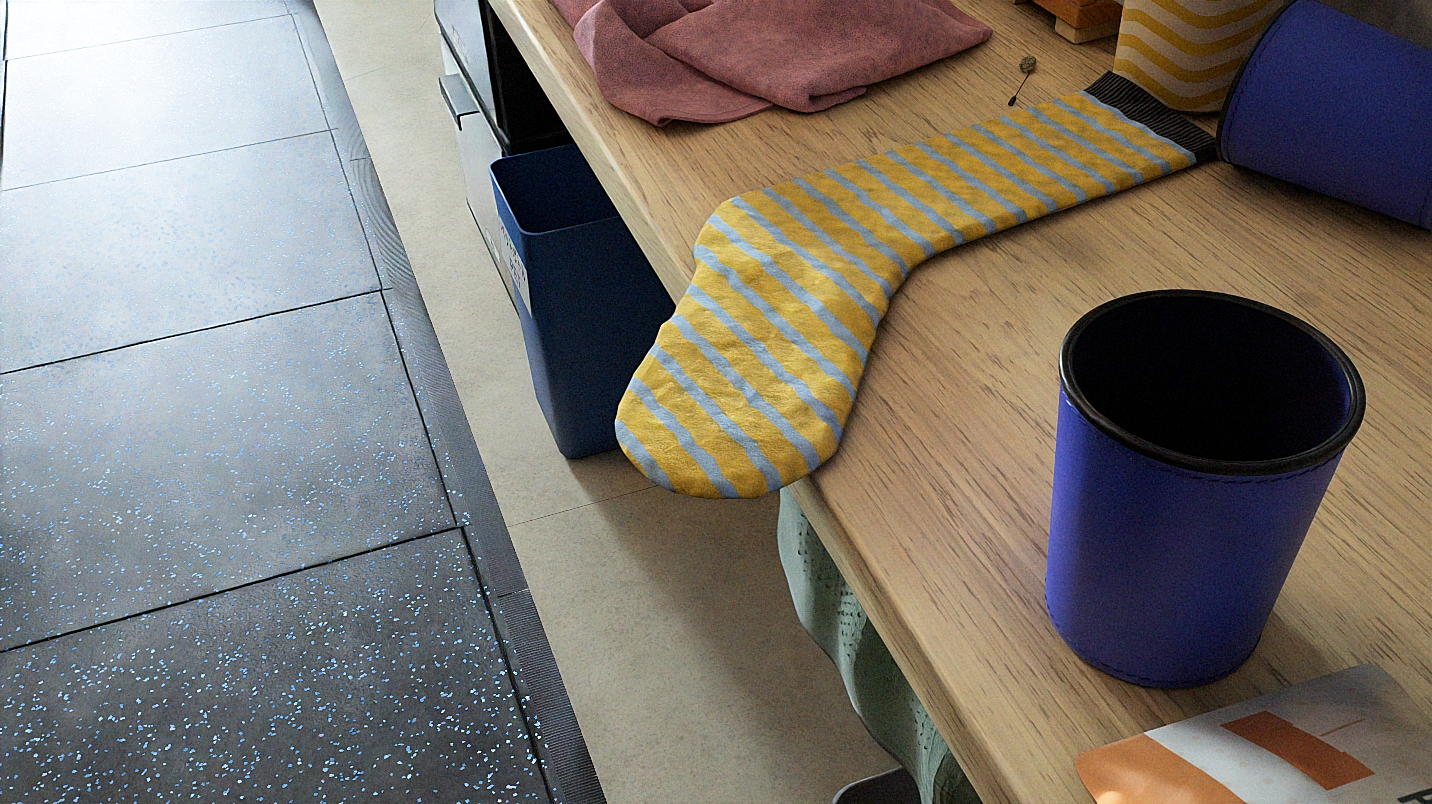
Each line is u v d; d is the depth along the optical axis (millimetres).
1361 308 594
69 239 1991
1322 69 620
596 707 1310
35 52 2489
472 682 1337
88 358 1765
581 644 1371
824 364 560
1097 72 776
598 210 1572
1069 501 416
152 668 1362
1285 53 628
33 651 1384
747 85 751
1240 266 622
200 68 2423
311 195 2072
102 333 1807
